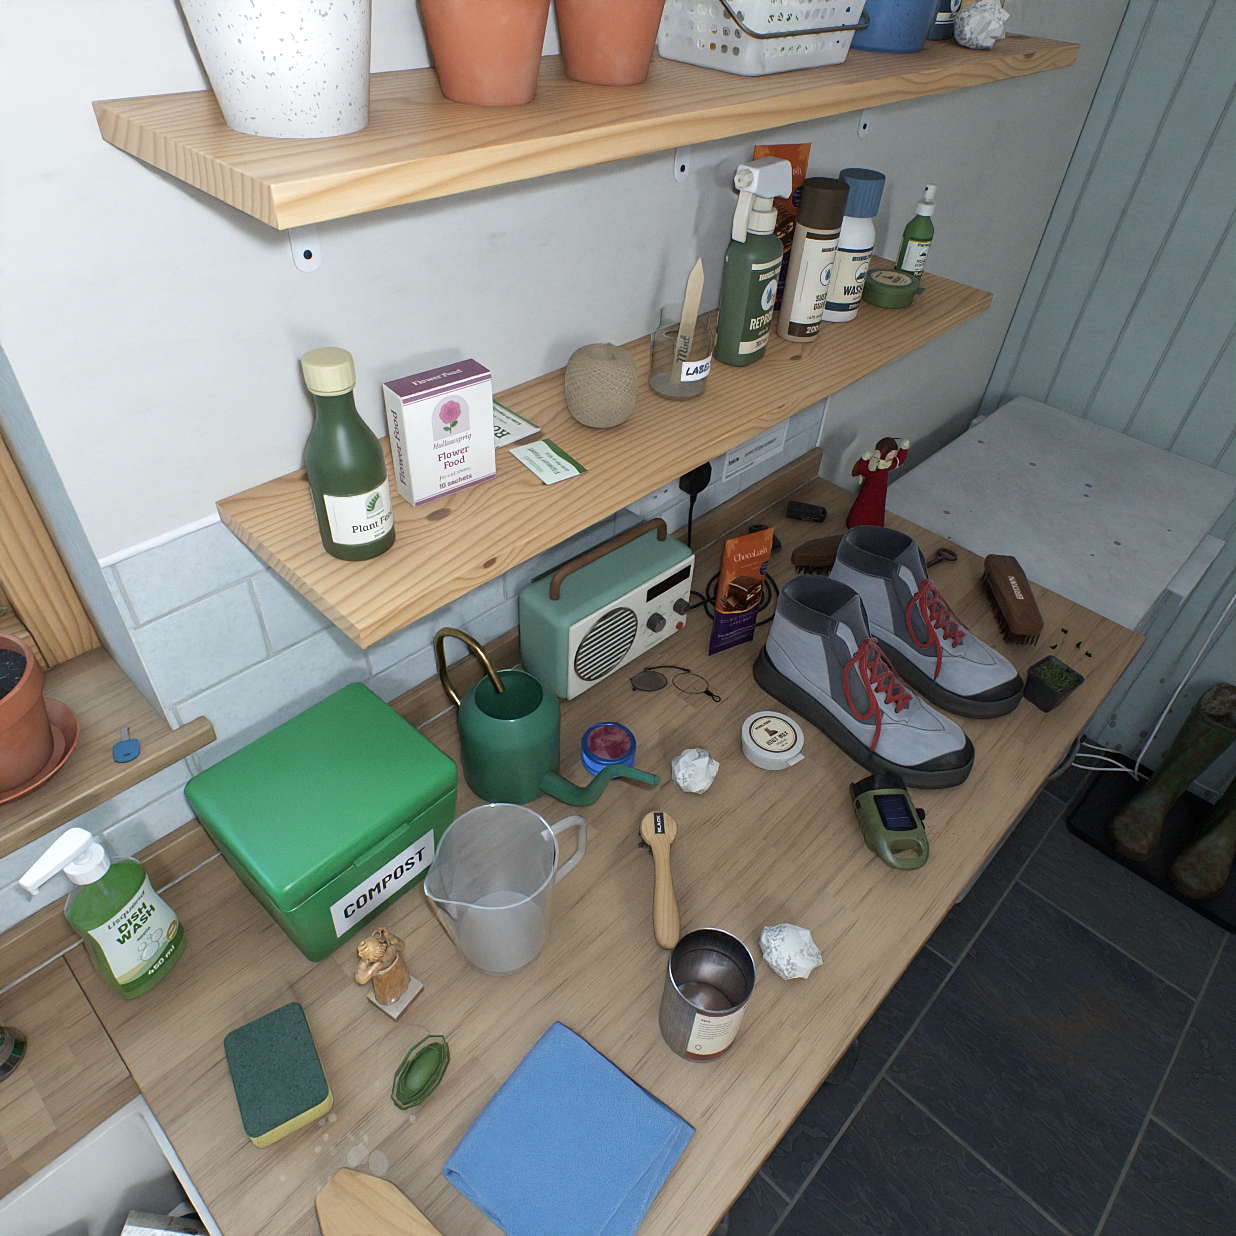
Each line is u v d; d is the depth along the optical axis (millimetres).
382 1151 722
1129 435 1921
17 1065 753
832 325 1096
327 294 713
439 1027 800
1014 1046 1704
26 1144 711
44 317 573
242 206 454
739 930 891
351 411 616
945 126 1321
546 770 977
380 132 514
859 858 965
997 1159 1550
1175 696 2053
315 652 905
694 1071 784
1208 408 1790
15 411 636
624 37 638
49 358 587
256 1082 725
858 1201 1489
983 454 1775
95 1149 759
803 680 1096
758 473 1442
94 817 803
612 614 1064
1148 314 1789
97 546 676
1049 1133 1588
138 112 517
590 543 1180
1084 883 1996
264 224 647
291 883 728
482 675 1117
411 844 842
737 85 694
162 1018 792
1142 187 1698
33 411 596
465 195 762
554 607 1032
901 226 1377
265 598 822
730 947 782
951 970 1818
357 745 843
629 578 1083
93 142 544
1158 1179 1542
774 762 1036
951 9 951
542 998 826
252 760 822
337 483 630
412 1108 748
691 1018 739
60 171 539
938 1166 1537
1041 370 1990
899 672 1183
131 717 827
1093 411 1951
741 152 1004
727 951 789
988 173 1513
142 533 698
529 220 827
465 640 940
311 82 475
